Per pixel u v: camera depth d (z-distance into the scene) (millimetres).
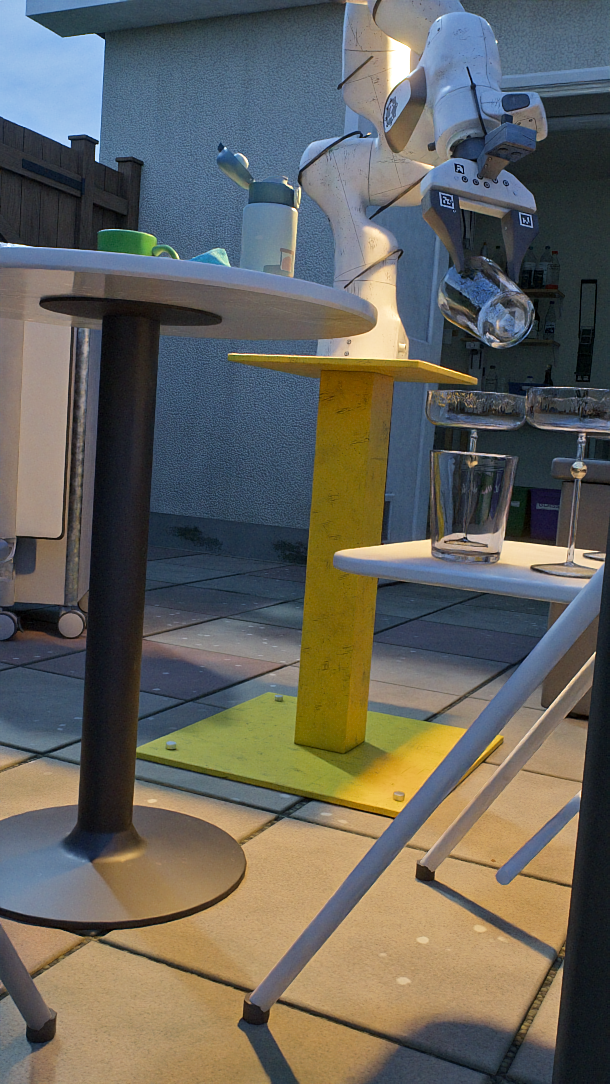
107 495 1247
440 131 1212
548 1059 962
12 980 882
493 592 877
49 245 4409
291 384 4610
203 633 2888
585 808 264
